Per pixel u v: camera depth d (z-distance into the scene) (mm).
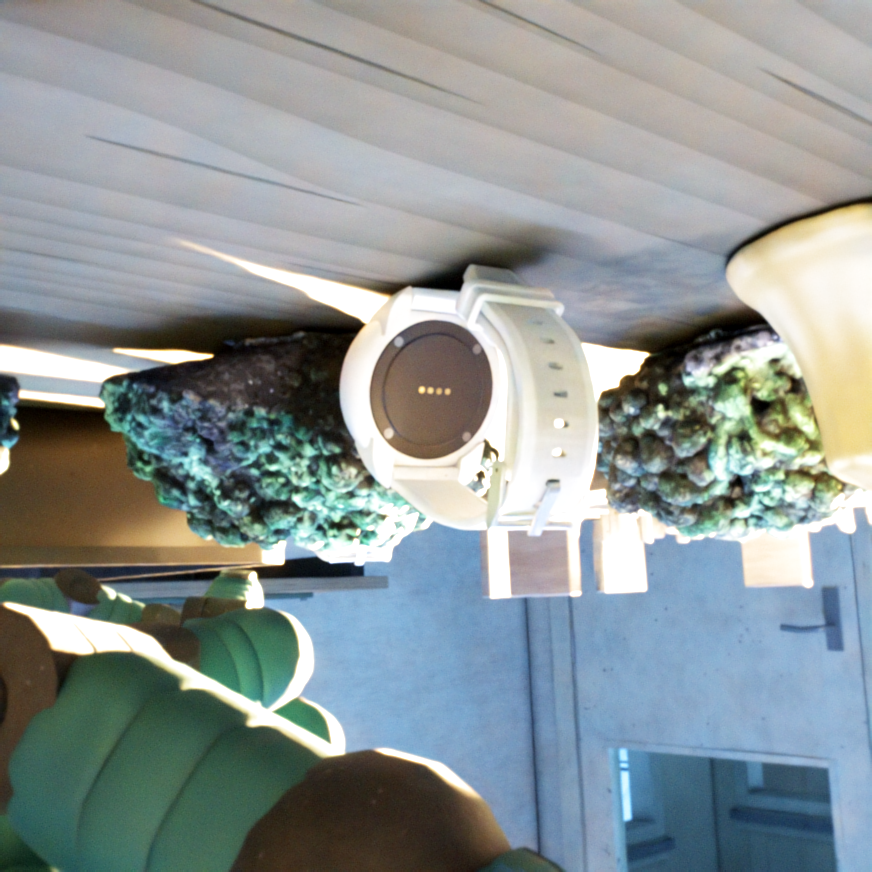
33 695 87
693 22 157
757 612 3008
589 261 269
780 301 258
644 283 290
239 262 258
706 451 330
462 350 290
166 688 87
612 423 351
